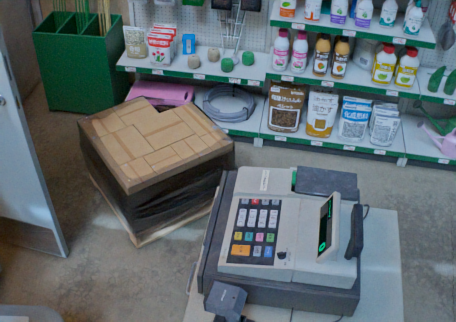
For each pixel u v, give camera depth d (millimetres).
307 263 1262
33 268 2395
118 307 2264
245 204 1441
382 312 1344
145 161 2325
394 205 2779
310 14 2545
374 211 1621
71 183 2833
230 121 3058
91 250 2497
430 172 2984
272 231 1354
